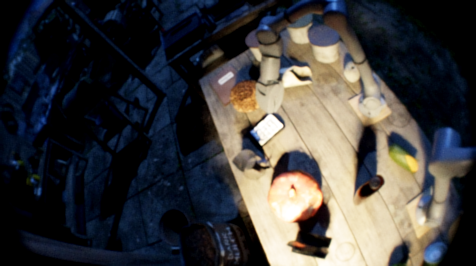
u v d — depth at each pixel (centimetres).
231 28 171.4
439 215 37.8
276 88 74.5
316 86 90.6
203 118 216.4
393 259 49.5
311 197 64.4
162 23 371.0
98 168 262.8
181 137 218.0
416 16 153.8
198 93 215.6
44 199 175.2
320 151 78.5
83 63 456.6
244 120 98.5
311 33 89.1
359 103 76.7
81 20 146.6
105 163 259.0
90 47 490.8
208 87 117.2
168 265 112.7
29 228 155.4
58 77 306.6
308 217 64.9
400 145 61.5
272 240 71.7
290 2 163.9
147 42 333.9
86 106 177.0
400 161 59.1
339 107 82.2
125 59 202.7
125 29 305.7
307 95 90.7
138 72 221.9
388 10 178.9
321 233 65.8
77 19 143.5
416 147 61.2
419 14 158.2
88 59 445.4
